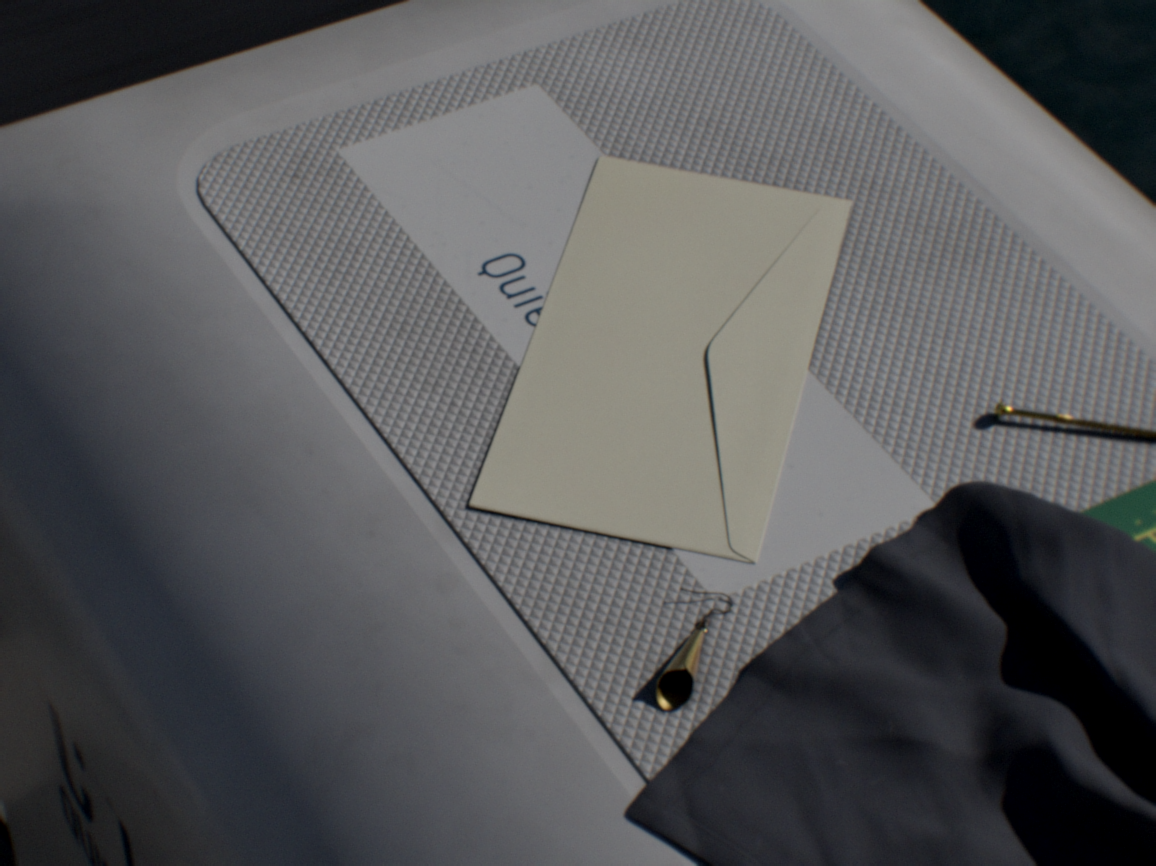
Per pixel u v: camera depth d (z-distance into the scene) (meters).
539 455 1.074
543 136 1.220
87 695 1.102
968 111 1.250
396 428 1.086
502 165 1.205
